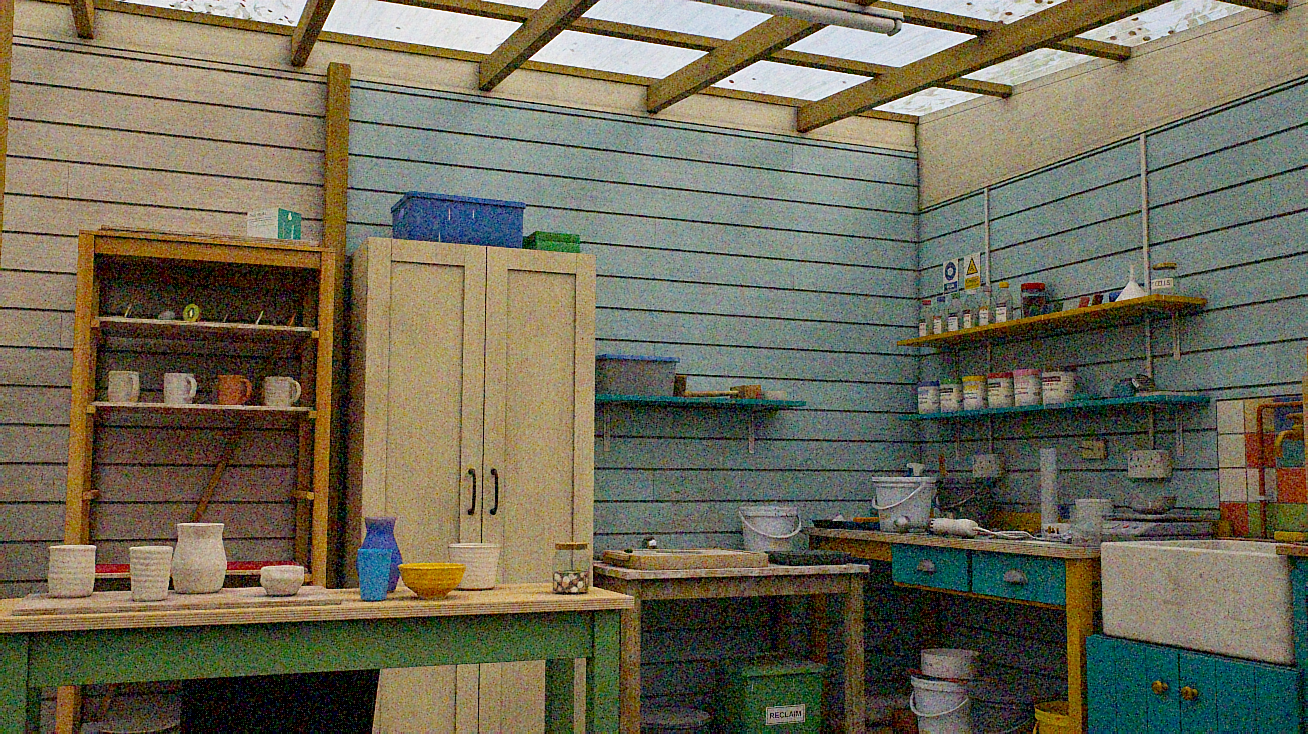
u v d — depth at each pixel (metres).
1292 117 3.398
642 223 4.580
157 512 3.849
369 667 2.311
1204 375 3.650
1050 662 4.225
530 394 3.944
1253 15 3.551
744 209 4.754
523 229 4.395
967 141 4.793
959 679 3.966
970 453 4.684
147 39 3.960
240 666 2.222
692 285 4.641
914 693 4.172
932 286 4.957
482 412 3.870
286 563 3.733
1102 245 4.067
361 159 4.187
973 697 3.736
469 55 4.372
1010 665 4.420
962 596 4.697
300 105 4.121
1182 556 2.990
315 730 3.052
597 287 4.489
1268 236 3.457
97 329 3.411
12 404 3.715
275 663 2.246
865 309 4.935
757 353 4.727
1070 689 3.318
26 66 3.802
